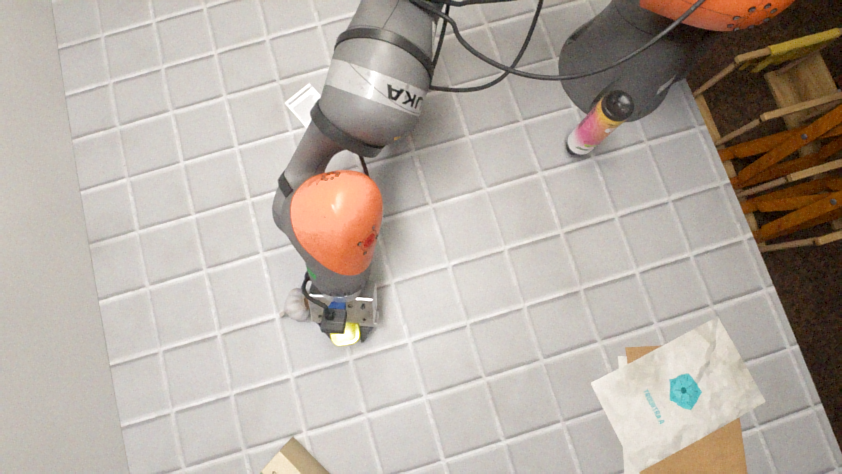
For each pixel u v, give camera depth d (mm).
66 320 768
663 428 812
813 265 1564
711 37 797
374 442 815
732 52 1707
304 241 595
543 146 910
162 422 824
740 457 803
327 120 563
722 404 818
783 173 1576
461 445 813
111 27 964
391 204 891
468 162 905
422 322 852
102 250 880
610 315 851
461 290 861
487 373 835
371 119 547
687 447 807
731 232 876
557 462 807
